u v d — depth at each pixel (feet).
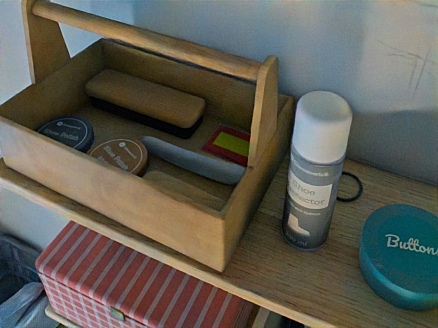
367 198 1.656
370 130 1.723
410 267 1.292
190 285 1.977
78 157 1.425
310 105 1.227
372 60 1.571
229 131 1.882
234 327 1.923
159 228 1.415
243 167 1.728
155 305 1.890
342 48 1.595
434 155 1.660
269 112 1.404
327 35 1.594
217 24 1.773
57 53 1.799
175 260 1.422
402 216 1.449
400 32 1.478
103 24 1.508
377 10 1.473
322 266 1.416
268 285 1.356
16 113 1.678
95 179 1.444
